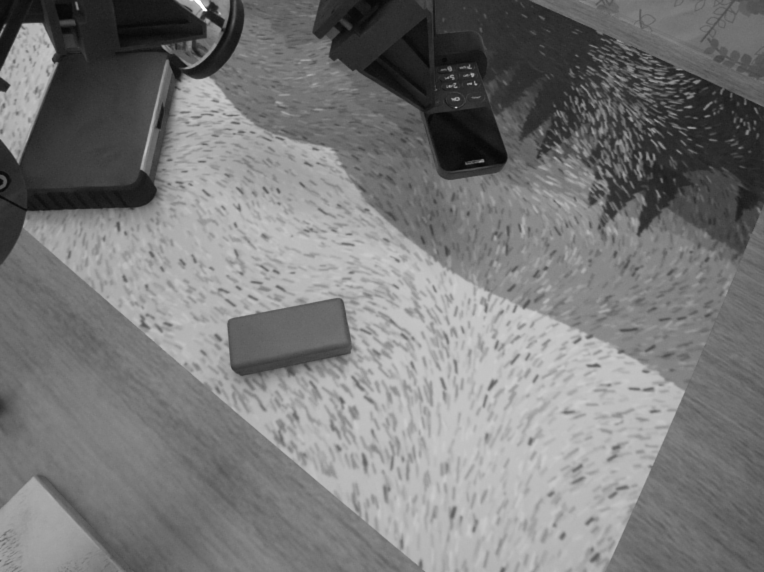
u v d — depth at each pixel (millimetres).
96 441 393
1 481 377
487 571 356
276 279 466
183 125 556
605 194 524
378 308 454
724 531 372
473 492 382
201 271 468
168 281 462
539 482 386
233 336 406
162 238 484
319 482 383
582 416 412
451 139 374
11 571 338
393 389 419
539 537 368
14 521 353
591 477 389
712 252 493
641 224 507
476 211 509
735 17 585
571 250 489
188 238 485
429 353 435
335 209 506
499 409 413
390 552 361
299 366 426
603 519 374
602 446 400
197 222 494
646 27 659
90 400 408
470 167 366
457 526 370
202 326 442
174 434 397
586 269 480
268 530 366
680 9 616
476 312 455
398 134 557
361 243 487
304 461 390
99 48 329
